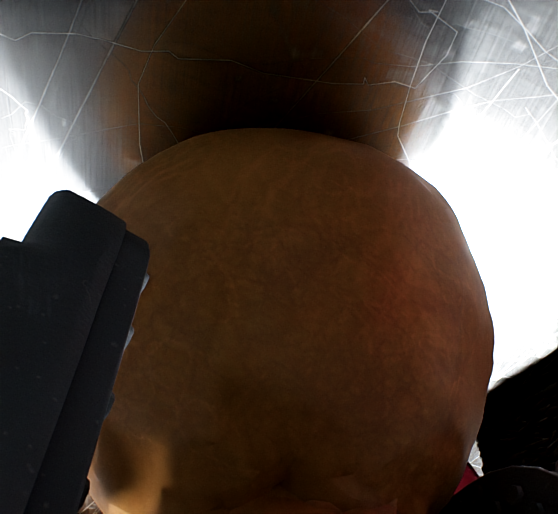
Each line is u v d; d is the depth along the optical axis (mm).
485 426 200
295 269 83
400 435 83
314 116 119
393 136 122
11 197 131
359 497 82
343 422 80
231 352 79
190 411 80
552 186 132
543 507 93
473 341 94
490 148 125
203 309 80
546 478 95
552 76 114
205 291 81
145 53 109
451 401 87
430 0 103
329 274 83
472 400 93
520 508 96
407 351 84
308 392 79
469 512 103
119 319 58
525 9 105
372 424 82
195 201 87
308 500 82
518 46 109
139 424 83
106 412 52
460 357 90
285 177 90
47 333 50
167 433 81
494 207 136
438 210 97
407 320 85
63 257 58
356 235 87
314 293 82
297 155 94
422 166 128
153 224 88
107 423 86
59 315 52
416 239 91
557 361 179
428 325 86
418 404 84
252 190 88
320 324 81
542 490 94
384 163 98
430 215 95
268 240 84
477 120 120
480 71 113
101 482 88
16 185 129
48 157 124
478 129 122
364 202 90
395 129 121
